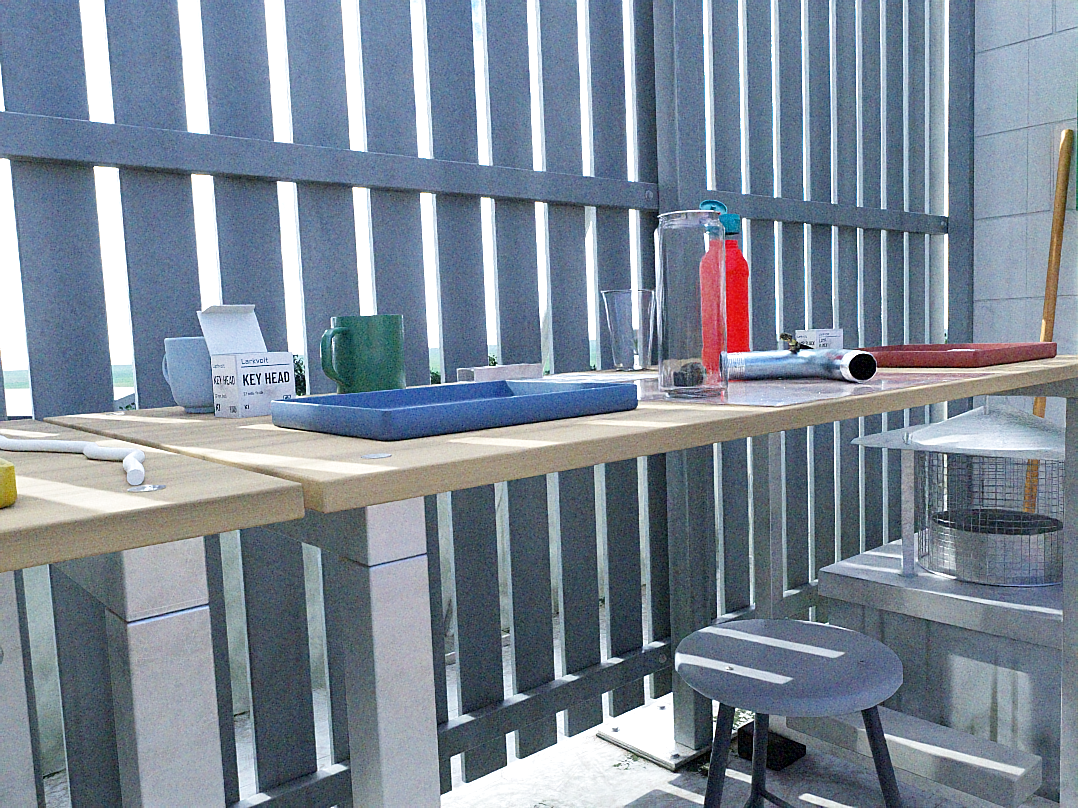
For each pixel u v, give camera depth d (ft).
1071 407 4.178
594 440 1.861
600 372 4.573
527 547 5.164
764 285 6.550
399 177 4.383
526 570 5.167
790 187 6.708
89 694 3.653
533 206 5.077
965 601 5.310
